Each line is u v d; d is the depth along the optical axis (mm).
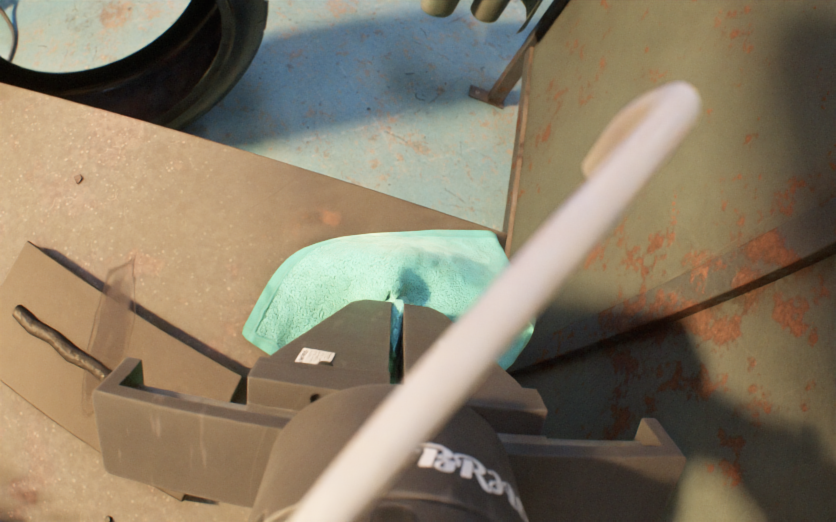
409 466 85
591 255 687
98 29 1148
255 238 239
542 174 933
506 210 1034
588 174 69
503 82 1323
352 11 1389
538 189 932
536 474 121
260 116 1203
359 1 1409
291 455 96
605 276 638
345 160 1230
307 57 1295
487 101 1406
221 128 1165
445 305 221
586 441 137
